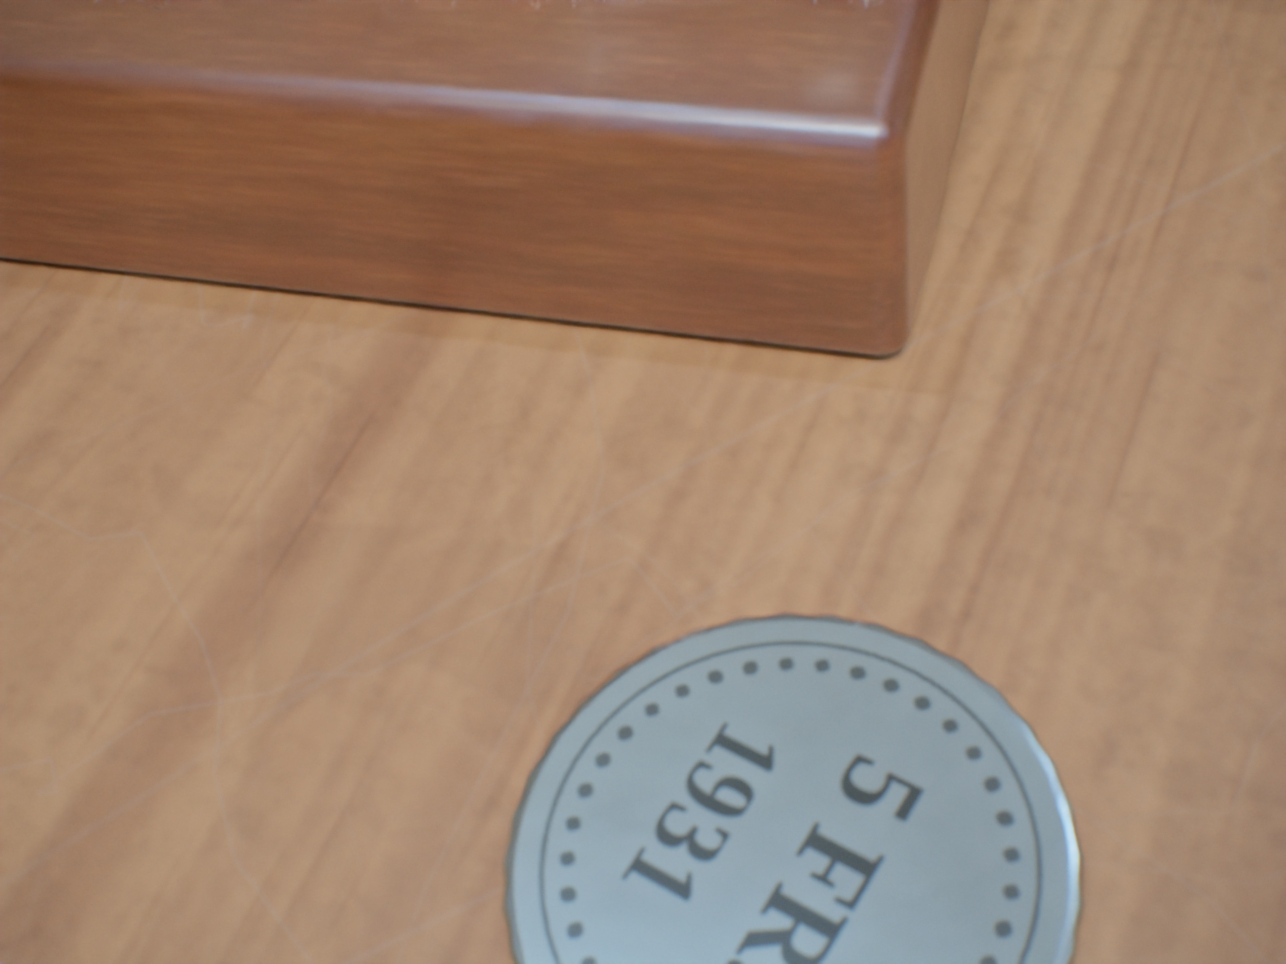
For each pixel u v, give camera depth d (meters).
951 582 0.121
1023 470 0.126
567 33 0.125
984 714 0.111
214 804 0.119
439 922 0.111
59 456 0.141
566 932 0.106
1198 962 0.102
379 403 0.139
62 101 0.134
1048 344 0.132
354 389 0.140
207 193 0.138
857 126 0.115
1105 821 0.108
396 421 0.138
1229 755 0.110
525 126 0.122
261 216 0.139
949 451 0.128
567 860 0.109
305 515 0.133
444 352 0.141
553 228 0.130
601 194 0.126
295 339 0.145
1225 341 0.130
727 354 0.137
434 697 0.122
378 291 0.143
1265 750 0.110
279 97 0.127
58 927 0.115
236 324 0.147
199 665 0.126
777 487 0.128
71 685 0.127
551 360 0.139
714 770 0.112
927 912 0.104
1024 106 0.149
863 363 0.134
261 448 0.138
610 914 0.107
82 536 0.135
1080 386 0.129
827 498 0.127
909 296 0.129
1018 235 0.140
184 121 0.132
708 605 0.123
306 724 0.122
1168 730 0.111
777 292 0.129
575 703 0.120
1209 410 0.126
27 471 0.141
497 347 0.141
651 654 0.118
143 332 0.148
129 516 0.136
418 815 0.116
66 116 0.135
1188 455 0.124
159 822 0.119
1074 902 0.103
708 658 0.117
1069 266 0.137
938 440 0.128
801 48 0.120
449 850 0.114
